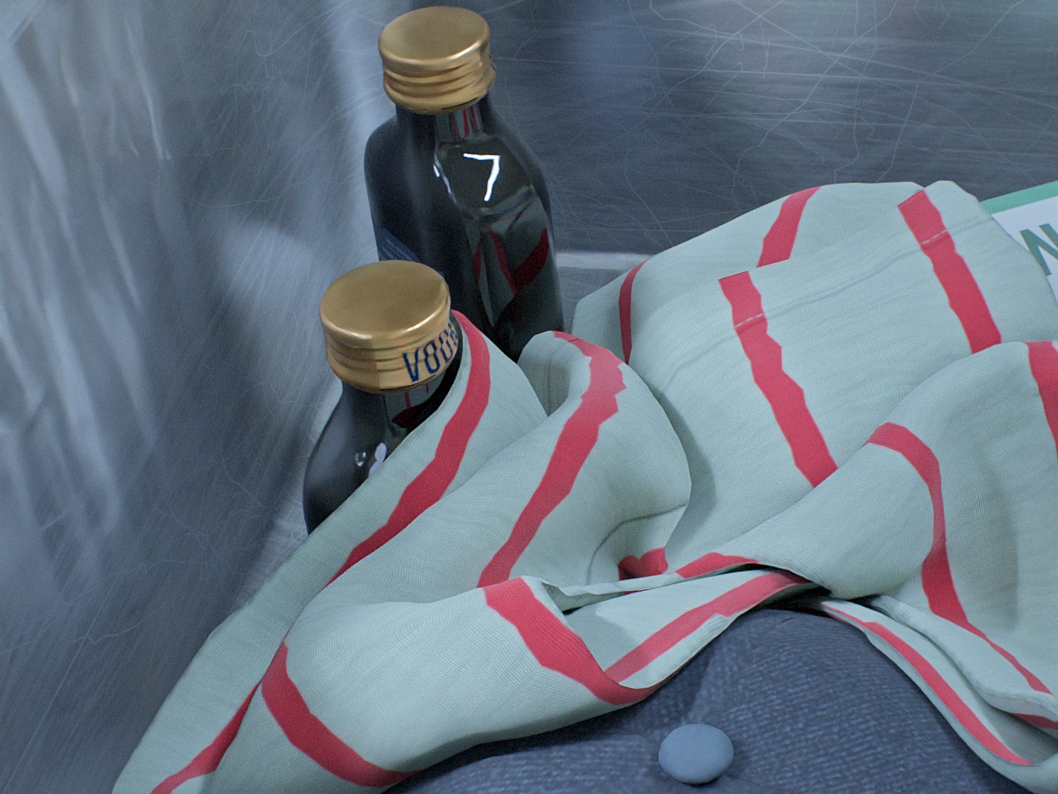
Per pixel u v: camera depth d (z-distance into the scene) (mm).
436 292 552
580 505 566
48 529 570
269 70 700
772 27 726
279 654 509
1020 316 588
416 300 550
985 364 569
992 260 594
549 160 775
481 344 574
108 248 599
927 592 582
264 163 698
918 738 485
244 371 688
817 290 617
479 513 546
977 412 570
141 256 618
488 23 749
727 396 597
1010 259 593
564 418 567
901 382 581
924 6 710
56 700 575
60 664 577
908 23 714
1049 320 589
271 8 700
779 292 623
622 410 576
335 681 494
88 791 593
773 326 610
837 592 541
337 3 733
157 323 629
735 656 505
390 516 552
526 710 481
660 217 779
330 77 740
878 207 635
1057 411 557
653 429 578
